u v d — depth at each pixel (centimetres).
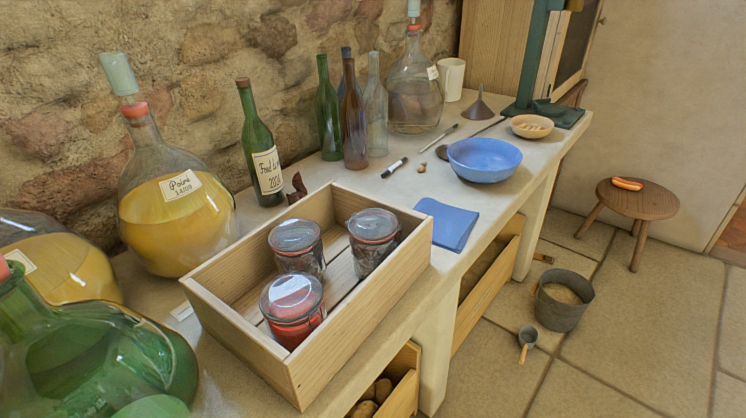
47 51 64.7
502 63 150.9
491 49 151.1
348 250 77.5
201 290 55.3
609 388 136.5
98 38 69.9
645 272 181.5
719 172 170.2
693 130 169.1
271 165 87.5
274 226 69.4
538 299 153.1
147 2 72.4
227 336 55.8
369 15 119.8
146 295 71.2
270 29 93.2
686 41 156.8
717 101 159.4
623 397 133.6
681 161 177.5
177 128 86.6
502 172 89.9
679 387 135.5
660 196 174.7
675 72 163.7
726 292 169.8
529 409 132.4
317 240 62.3
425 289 68.9
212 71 88.0
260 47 93.6
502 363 146.6
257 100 100.2
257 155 84.6
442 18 151.4
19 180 67.3
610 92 183.0
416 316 65.5
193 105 86.0
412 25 108.7
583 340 153.1
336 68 117.6
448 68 140.7
